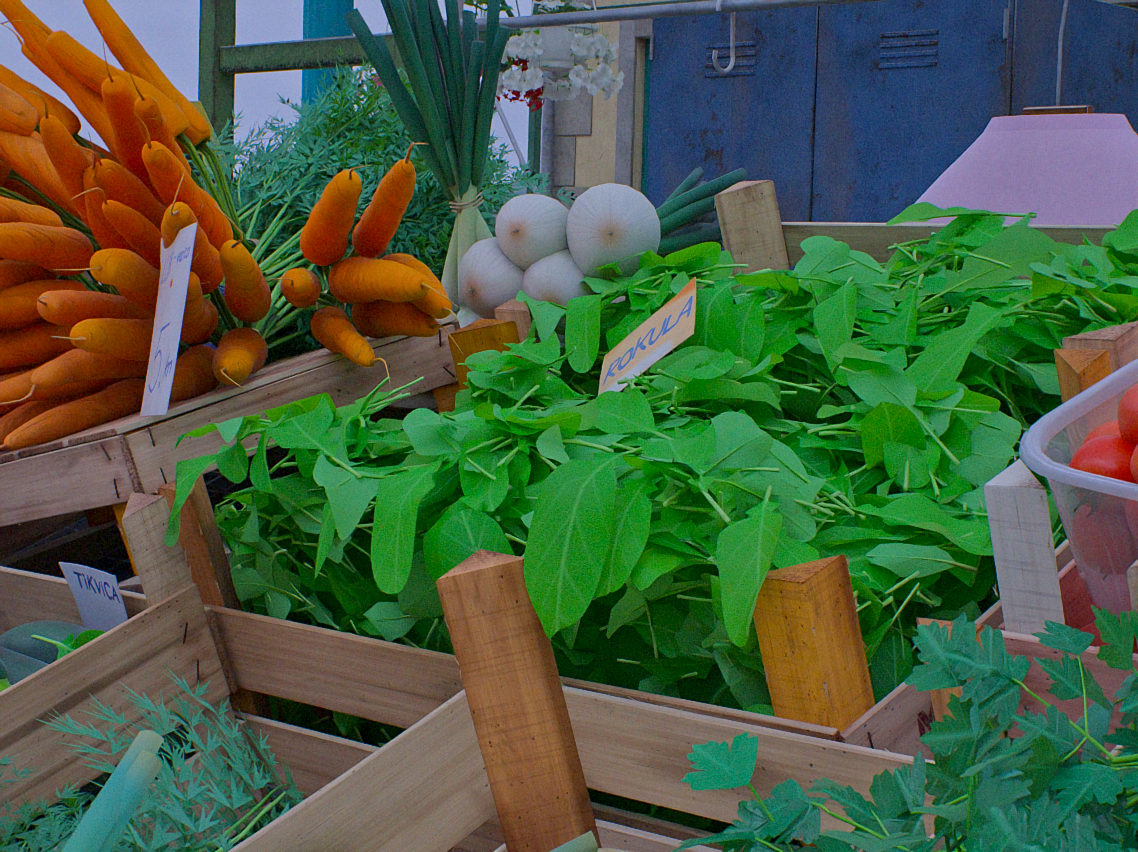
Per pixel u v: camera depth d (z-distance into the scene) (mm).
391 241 1605
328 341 1403
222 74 2370
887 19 3743
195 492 1248
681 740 1003
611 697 1028
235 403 1354
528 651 1038
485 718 1048
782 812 682
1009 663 727
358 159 1646
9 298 1407
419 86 1483
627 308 1432
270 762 1108
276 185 1624
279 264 1572
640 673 1094
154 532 1219
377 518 1092
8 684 1208
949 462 1116
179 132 1557
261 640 1239
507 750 1054
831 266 1332
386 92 1676
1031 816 611
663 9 1960
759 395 1200
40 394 1404
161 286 1341
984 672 718
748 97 3959
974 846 607
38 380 1353
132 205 1396
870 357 1136
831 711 961
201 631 1243
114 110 1381
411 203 1641
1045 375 1187
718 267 1415
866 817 691
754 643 987
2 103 1480
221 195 1586
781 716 982
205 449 1335
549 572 997
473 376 1314
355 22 1515
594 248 1435
